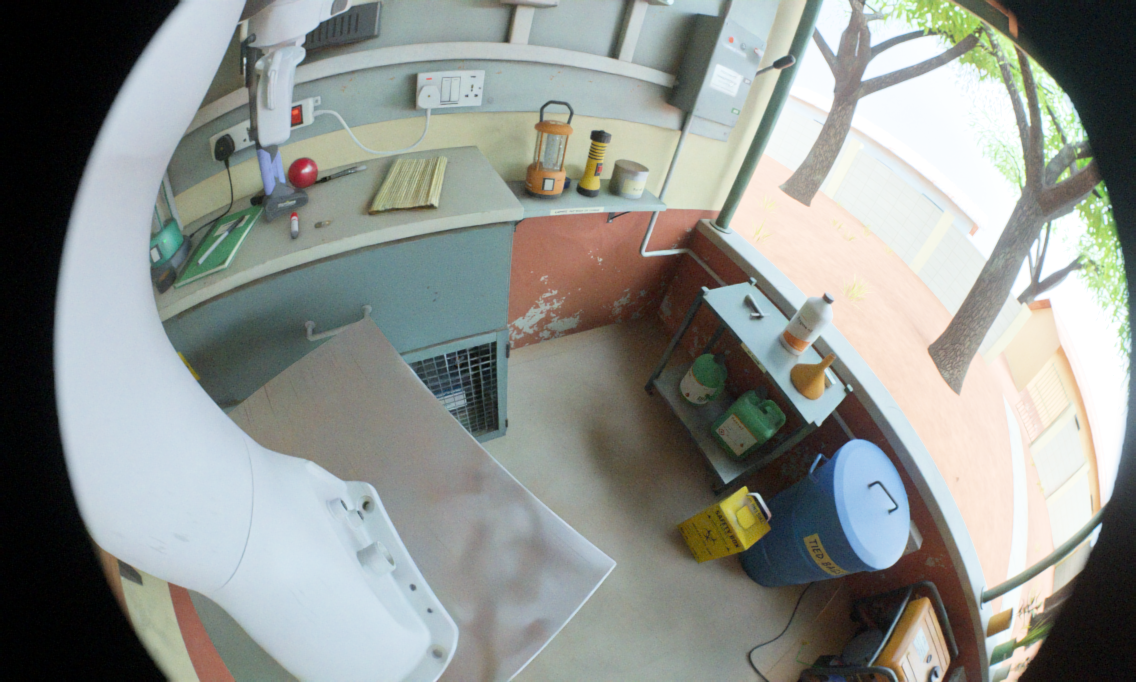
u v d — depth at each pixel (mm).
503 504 258
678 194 1157
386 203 435
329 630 98
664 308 1688
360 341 324
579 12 502
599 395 1340
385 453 257
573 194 831
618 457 1180
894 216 5224
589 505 1041
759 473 1240
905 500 650
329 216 408
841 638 744
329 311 439
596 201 829
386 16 331
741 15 596
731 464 1145
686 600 867
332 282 409
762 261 1204
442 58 459
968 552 462
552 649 705
